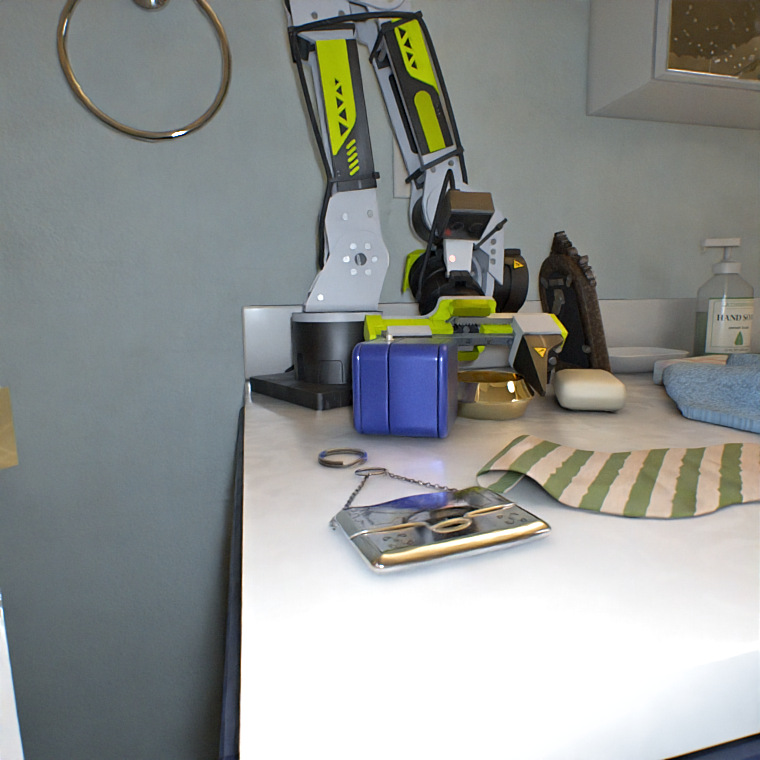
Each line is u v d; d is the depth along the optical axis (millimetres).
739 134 784
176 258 615
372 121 648
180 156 601
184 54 587
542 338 462
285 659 143
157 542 656
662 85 614
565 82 704
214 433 654
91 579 642
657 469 285
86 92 569
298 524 228
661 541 207
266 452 337
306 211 644
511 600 169
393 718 122
